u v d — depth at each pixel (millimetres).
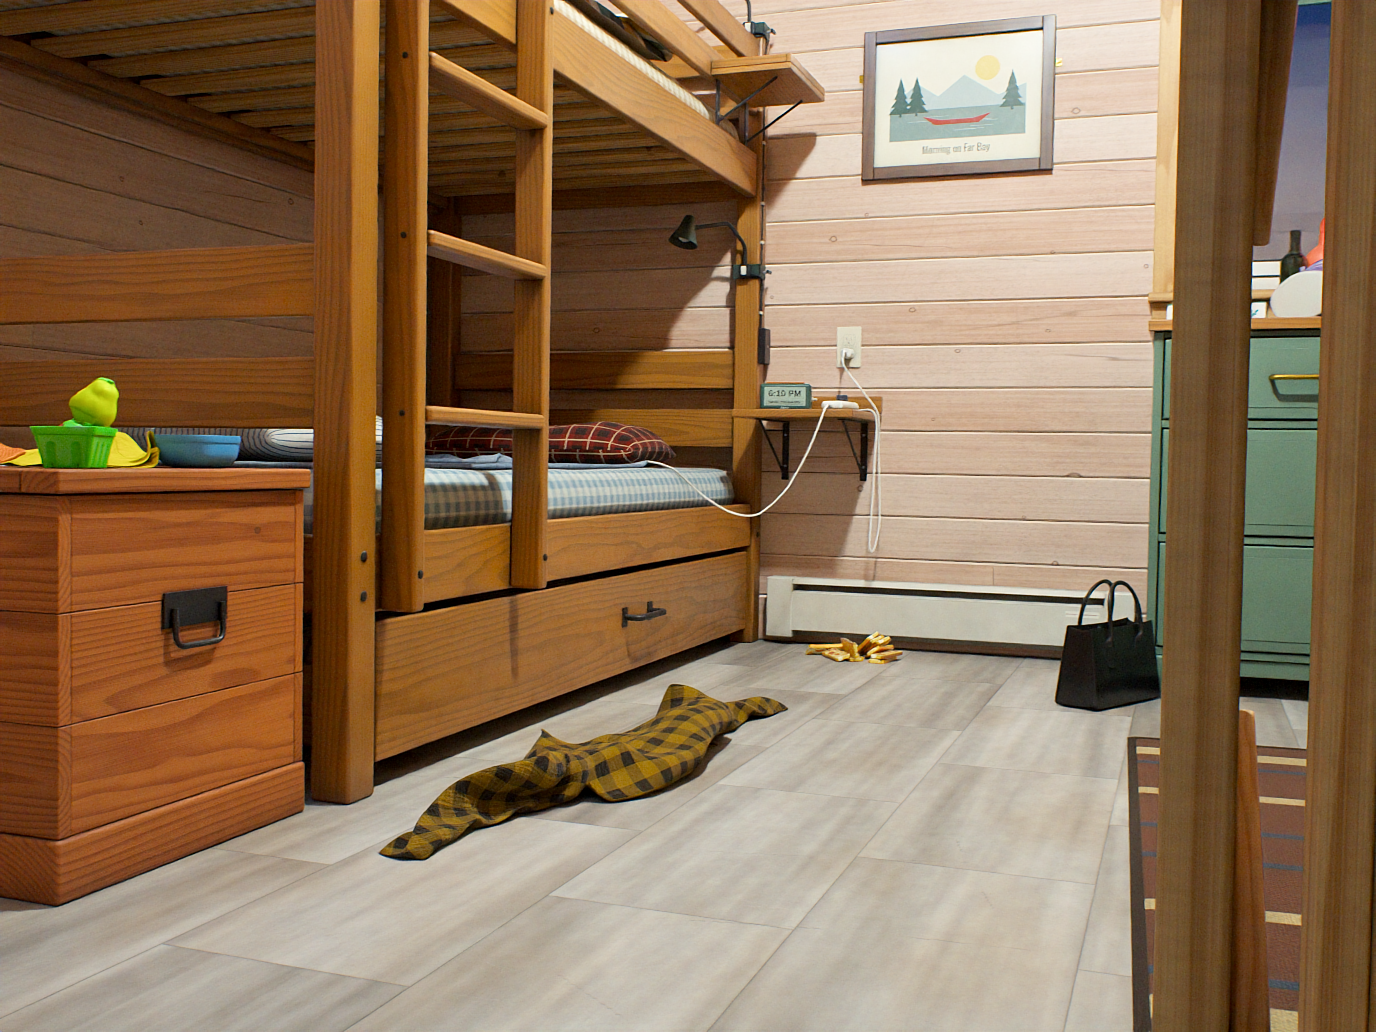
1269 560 3040
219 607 1797
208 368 2106
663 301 4042
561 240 4152
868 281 3825
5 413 2252
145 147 3086
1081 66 3610
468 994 1317
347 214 1987
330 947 1437
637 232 4064
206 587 1777
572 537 2749
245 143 3313
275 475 1885
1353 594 281
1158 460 3121
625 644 3031
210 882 1648
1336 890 284
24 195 2766
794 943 1471
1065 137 3629
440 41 2600
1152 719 2811
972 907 1600
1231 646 366
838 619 3815
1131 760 2395
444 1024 1247
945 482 3766
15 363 2241
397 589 2080
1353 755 282
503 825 1923
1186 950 372
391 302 2070
